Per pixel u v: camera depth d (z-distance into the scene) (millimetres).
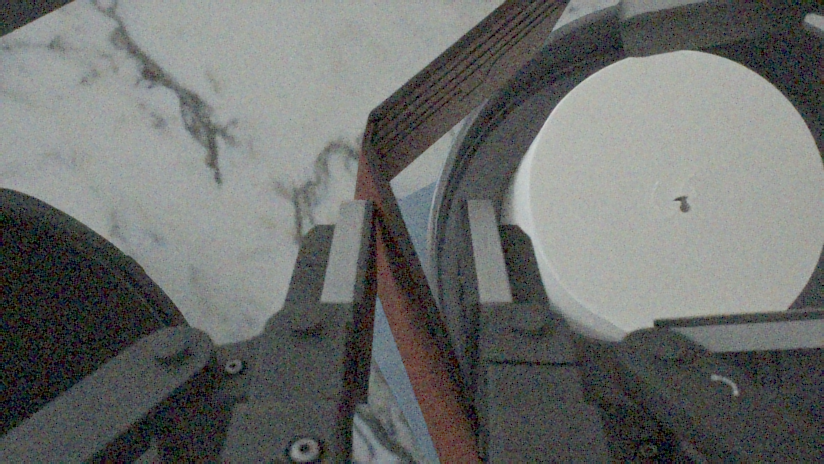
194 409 92
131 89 411
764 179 293
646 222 290
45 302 368
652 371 90
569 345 95
